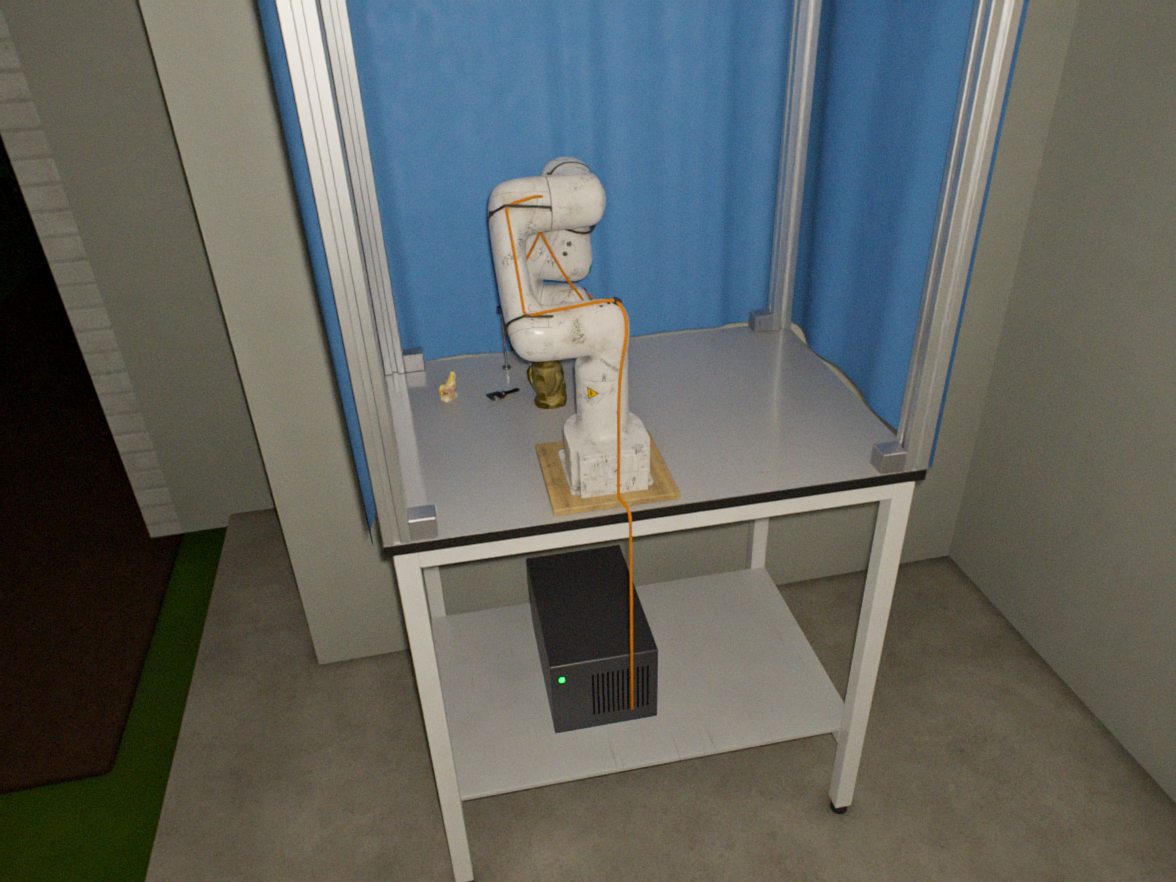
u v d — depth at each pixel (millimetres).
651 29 1539
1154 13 1615
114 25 2105
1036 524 2143
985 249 2041
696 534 2303
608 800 1884
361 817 1869
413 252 1657
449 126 1555
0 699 2484
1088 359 1897
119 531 3160
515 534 1286
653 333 1846
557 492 1332
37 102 2153
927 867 1728
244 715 2123
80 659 2610
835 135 1547
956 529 2487
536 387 1567
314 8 894
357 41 1465
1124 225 1751
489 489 1367
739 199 1738
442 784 1552
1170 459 1720
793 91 1589
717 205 1724
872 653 1590
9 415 3955
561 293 1464
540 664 1915
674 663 1903
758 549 2140
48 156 2218
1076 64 1815
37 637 2698
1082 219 1858
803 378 1649
